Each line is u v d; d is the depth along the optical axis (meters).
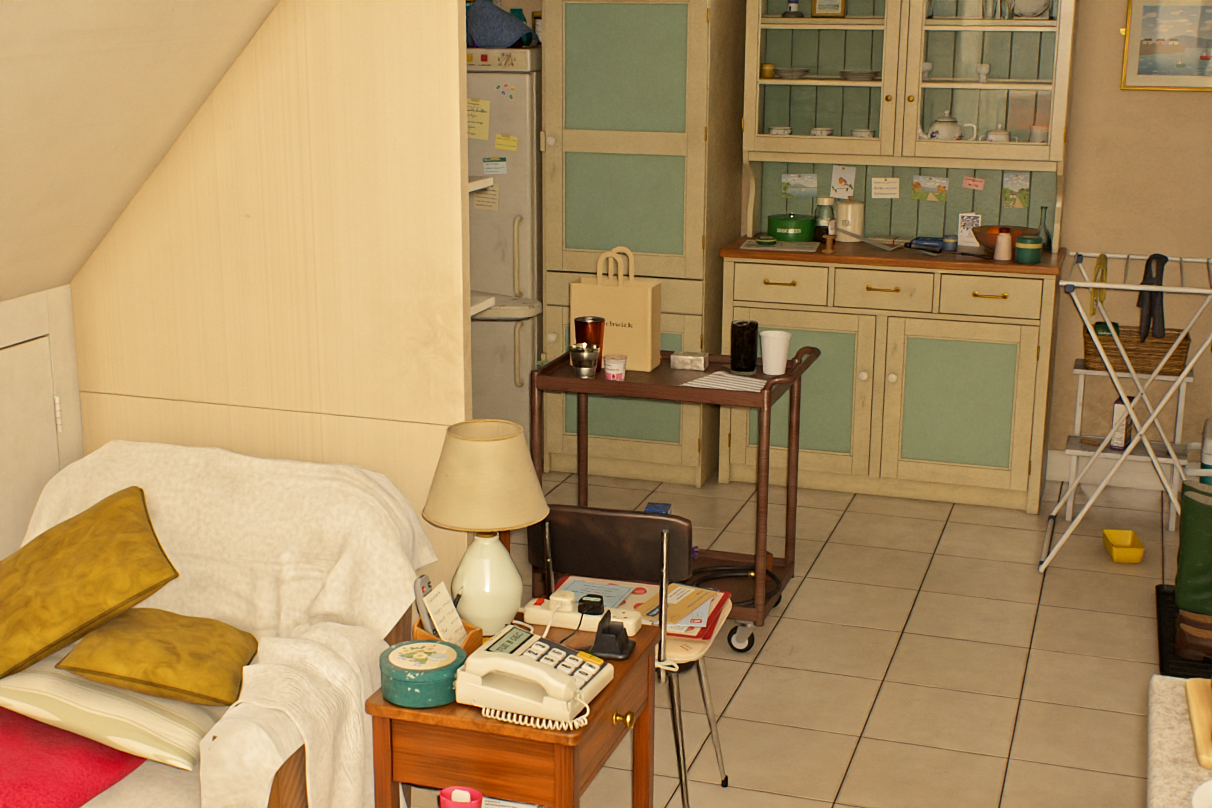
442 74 2.973
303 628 2.896
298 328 3.196
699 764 3.819
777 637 4.579
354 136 3.059
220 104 3.133
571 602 3.054
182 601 3.007
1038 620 4.715
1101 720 4.065
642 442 5.970
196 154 3.176
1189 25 5.582
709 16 5.542
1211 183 5.682
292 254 3.161
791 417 4.650
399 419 3.172
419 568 3.081
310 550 2.919
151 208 3.237
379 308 3.128
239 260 3.202
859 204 5.940
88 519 2.932
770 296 5.794
